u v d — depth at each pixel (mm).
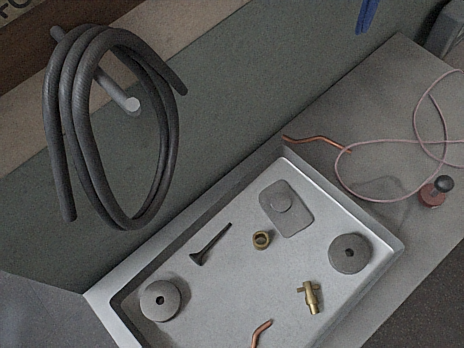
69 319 1568
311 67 761
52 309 1588
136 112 264
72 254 629
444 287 1521
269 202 790
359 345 684
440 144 826
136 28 405
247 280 740
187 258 764
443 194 759
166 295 713
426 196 760
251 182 815
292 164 826
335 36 739
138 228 434
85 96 278
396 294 713
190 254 738
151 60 361
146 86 424
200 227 777
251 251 761
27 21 296
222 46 522
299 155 838
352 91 893
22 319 1581
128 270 764
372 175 809
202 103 584
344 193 797
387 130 848
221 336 704
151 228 768
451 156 813
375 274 727
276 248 760
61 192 330
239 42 542
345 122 862
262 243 766
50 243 564
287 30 606
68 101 284
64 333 1548
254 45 572
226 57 545
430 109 861
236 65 576
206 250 751
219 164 780
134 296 742
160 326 717
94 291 752
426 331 1463
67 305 1591
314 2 604
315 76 805
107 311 736
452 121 846
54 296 1609
